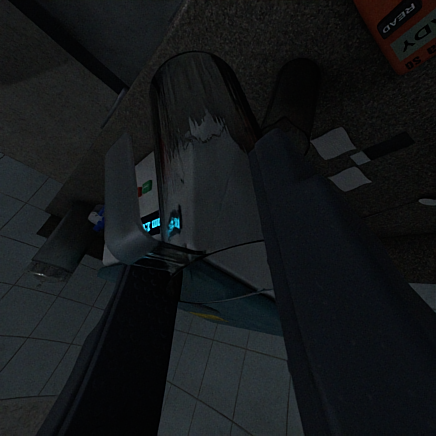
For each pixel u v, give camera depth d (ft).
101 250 4.099
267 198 0.176
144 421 0.239
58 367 3.622
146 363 0.265
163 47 1.158
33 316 3.544
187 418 2.458
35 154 3.925
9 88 3.959
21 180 3.751
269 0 0.920
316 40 0.974
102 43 4.597
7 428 3.371
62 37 4.596
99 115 4.679
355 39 0.947
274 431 1.867
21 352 3.445
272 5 0.928
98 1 4.101
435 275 1.613
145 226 1.392
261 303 1.248
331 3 0.890
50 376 3.571
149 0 3.836
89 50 4.795
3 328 3.387
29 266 2.675
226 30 1.028
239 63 1.117
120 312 0.273
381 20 0.822
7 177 3.672
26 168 3.817
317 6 0.902
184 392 2.641
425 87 1.028
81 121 4.451
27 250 3.625
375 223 1.813
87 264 4.040
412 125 1.154
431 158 1.270
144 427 0.238
